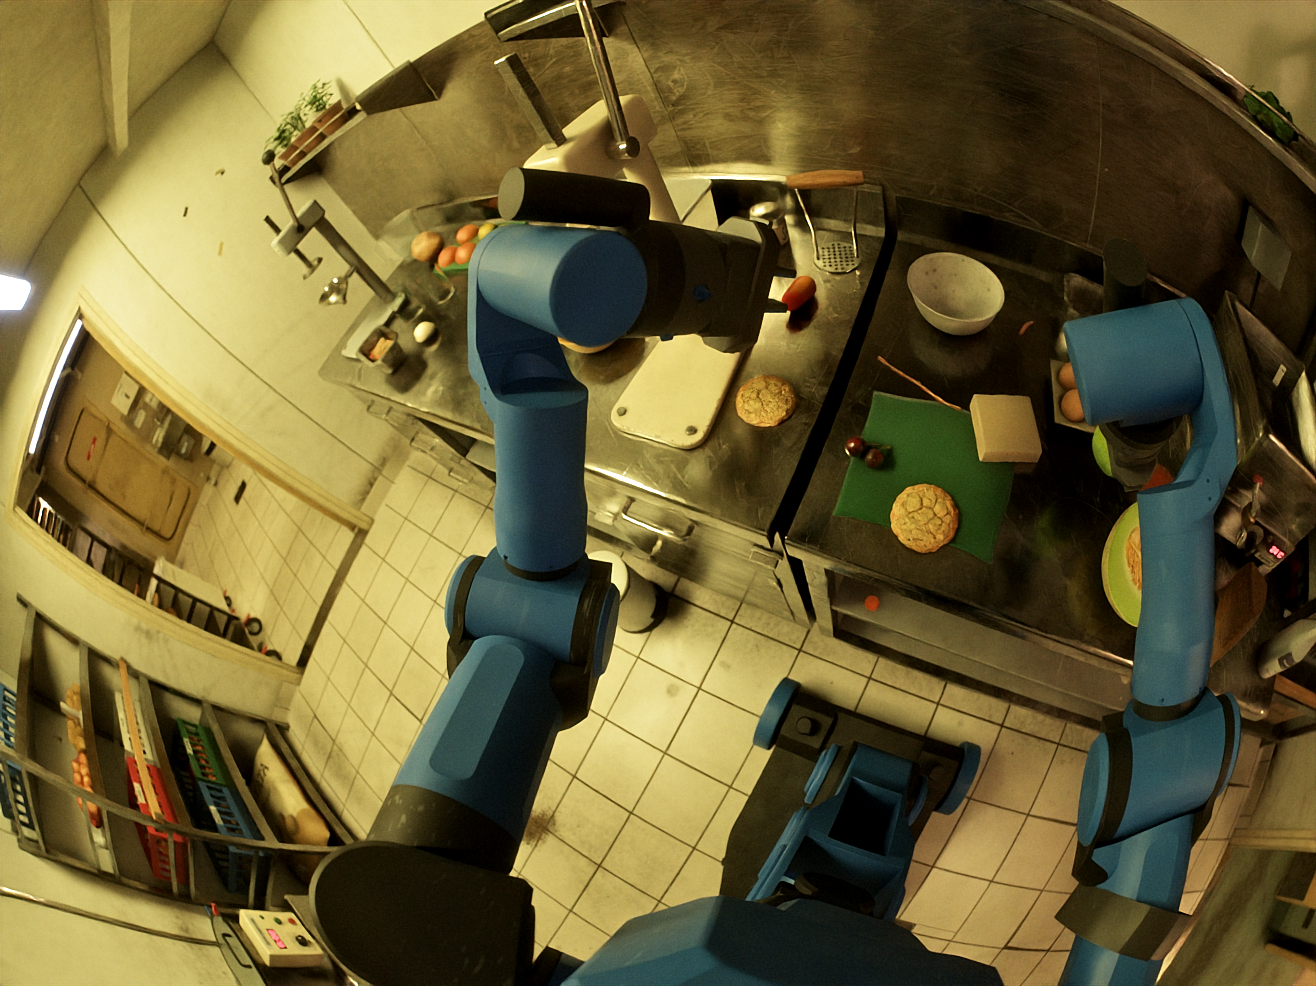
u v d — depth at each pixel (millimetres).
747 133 771
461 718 292
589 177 273
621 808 1355
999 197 606
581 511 377
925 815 945
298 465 1824
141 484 2756
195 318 1178
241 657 1683
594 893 1241
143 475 2764
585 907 1223
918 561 571
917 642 1138
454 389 1008
